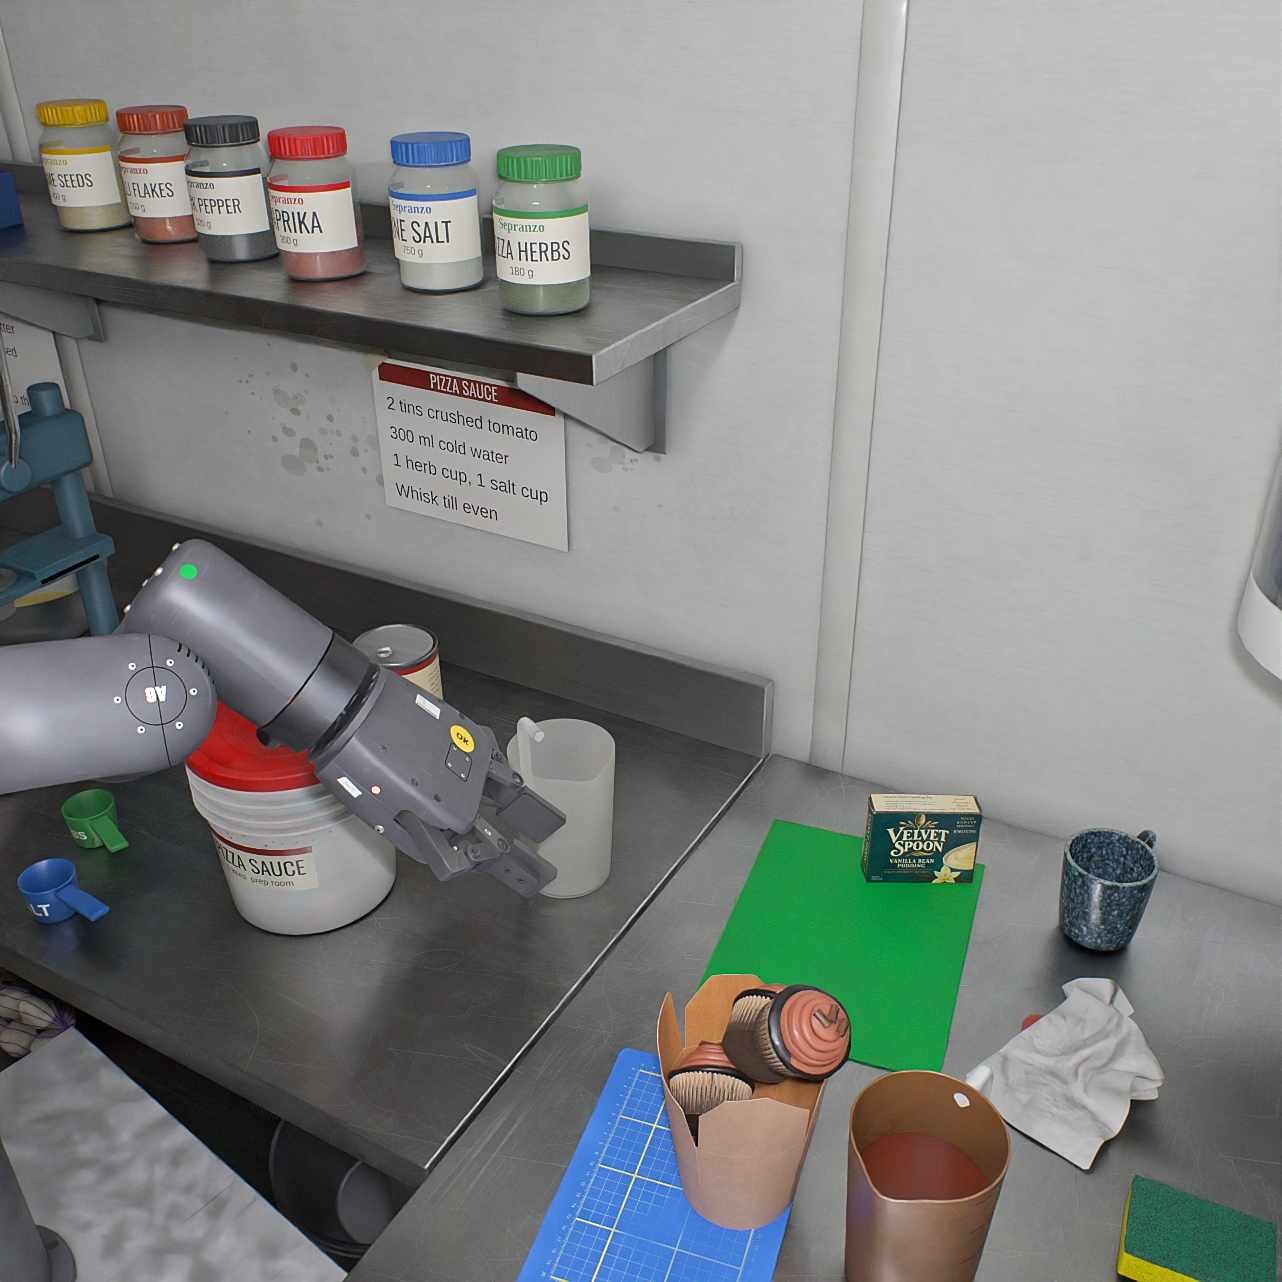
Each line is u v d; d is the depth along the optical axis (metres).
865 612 1.352
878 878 1.283
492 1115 1.046
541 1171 0.999
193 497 1.834
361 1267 0.929
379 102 1.369
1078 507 1.183
